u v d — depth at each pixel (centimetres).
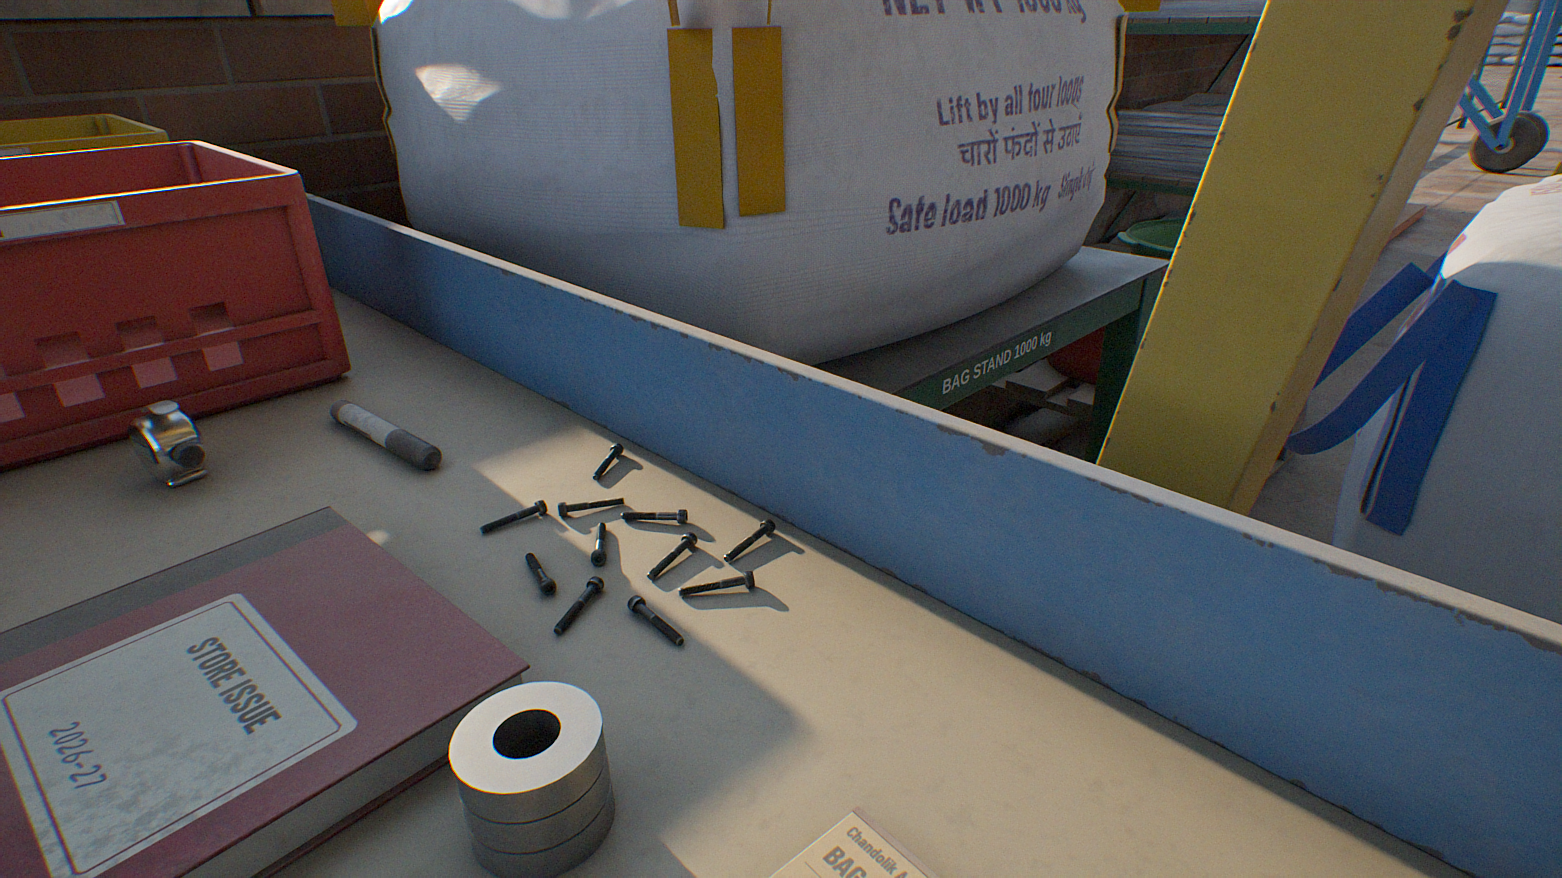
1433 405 118.3
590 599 44.9
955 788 33.6
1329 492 232.1
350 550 45.2
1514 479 111.9
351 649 38.1
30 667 37.5
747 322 91.0
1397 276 118.4
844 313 97.8
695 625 42.9
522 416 65.7
